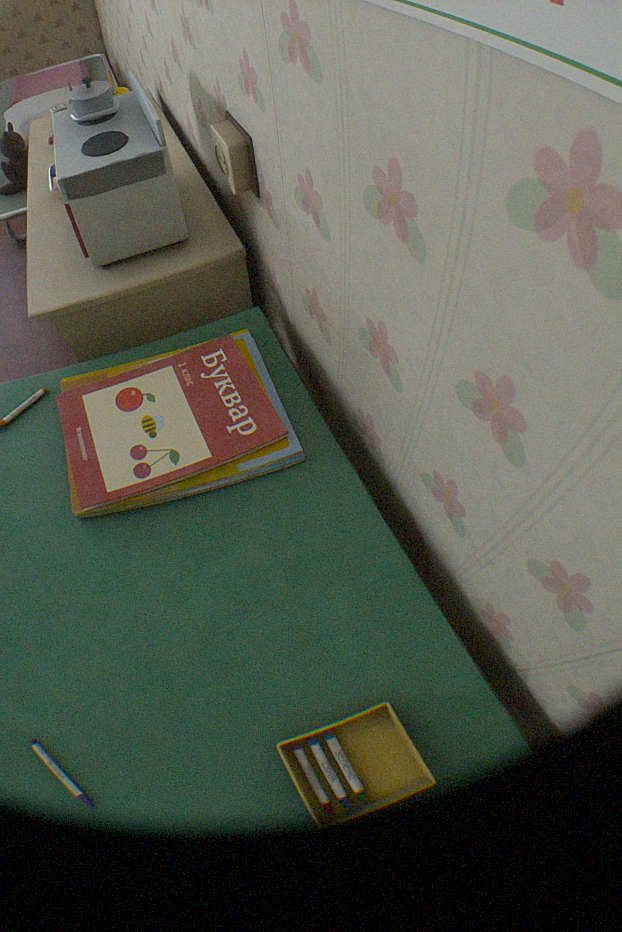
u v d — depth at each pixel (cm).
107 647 28.9
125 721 21.3
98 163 66.2
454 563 30.4
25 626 30.5
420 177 28.0
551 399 19.0
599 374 15.7
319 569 34.5
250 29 49.8
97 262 70.9
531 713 14.7
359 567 33.8
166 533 40.6
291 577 34.3
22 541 40.0
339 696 21.8
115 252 71.1
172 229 72.4
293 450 46.2
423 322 31.2
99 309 70.0
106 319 71.2
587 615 13.4
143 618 31.9
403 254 32.1
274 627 29.7
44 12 319.8
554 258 18.3
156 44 112.7
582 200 16.2
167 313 74.1
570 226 17.1
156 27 106.0
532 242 19.6
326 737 17.7
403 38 25.9
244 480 45.3
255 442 46.9
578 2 14.0
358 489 41.7
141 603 33.4
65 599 33.8
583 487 16.2
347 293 43.7
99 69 251.8
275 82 47.4
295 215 52.6
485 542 25.5
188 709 22.5
